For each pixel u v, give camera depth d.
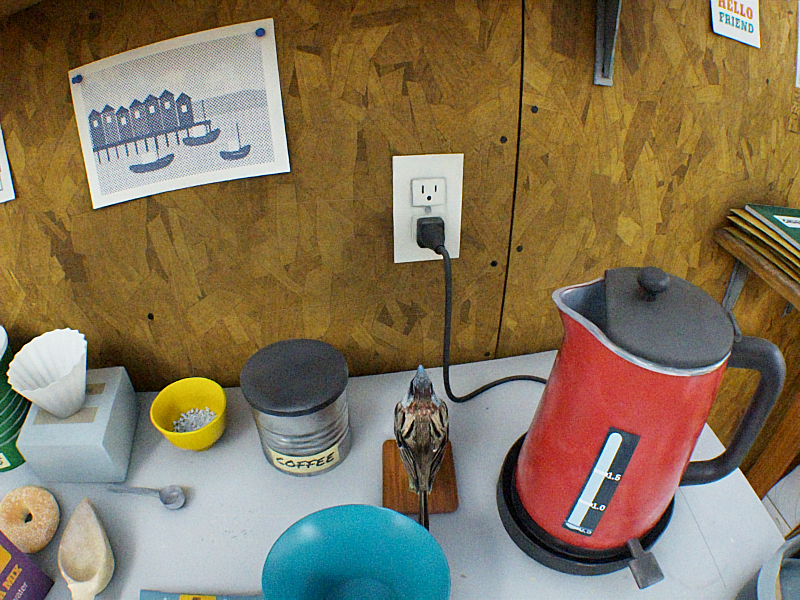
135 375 0.522
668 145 0.469
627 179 0.486
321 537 0.309
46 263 0.428
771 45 0.405
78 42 0.323
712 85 0.433
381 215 0.468
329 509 0.311
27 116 0.344
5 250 0.408
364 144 0.429
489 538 0.365
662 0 0.376
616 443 0.269
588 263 0.537
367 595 0.305
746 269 0.566
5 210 0.385
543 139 0.449
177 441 0.416
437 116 0.424
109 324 0.481
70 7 0.302
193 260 0.460
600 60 0.406
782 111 0.459
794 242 0.418
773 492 0.914
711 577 0.282
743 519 0.325
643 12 0.383
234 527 0.375
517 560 0.342
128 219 0.424
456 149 0.444
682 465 0.276
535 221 0.497
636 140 0.462
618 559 0.308
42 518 0.321
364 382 0.549
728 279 0.599
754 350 0.254
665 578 0.297
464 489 0.414
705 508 0.350
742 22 0.387
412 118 0.422
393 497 0.402
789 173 0.516
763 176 0.511
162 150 0.395
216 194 0.430
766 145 0.485
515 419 0.489
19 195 0.382
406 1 0.363
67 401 0.377
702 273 0.581
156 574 0.319
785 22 0.385
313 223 0.461
